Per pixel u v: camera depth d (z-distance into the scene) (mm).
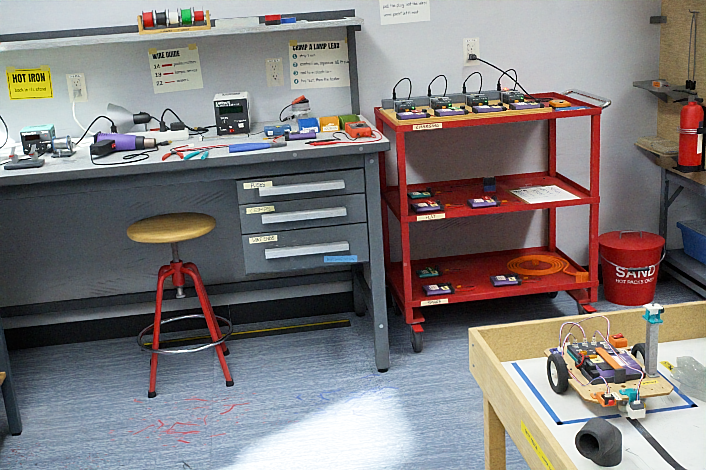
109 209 3666
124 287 3769
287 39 3575
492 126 3800
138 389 3326
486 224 3923
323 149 3011
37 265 3689
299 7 3546
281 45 3578
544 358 2170
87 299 3700
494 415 2144
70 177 2916
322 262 3170
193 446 2889
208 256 3783
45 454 2901
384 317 3262
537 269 3744
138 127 3589
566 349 2081
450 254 3939
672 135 3772
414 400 3098
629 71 3818
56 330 3777
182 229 3166
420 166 3805
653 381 1897
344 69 3640
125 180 2994
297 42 3584
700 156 3505
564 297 3951
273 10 3535
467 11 3646
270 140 3209
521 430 1778
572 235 3998
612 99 3843
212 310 3476
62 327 3777
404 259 3367
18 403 3277
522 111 3317
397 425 2936
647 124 3899
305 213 3075
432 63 3686
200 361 3536
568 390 2001
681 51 3624
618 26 3755
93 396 3293
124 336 3827
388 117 3468
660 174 3975
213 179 3036
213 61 3558
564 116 3293
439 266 3864
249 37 3551
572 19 3719
